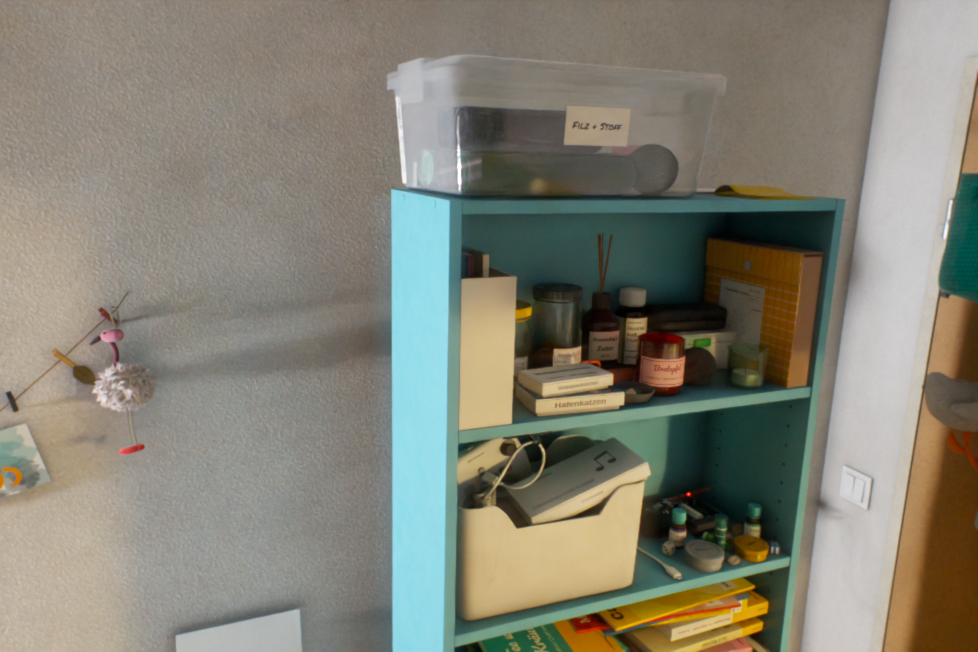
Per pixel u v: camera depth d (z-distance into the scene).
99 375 1.198
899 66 1.646
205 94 1.169
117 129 1.133
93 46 1.099
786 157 1.642
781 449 1.201
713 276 1.258
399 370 1.079
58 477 1.208
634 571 1.143
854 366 1.800
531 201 0.885
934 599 1.648
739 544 1.194
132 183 1.156
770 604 1.249
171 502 1.286
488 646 1.097
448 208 0.848
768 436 1.225
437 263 0.895
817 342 1.120
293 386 1.324
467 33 1.308
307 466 1.367
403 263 1.025
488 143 0.934
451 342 0.884
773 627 1.247
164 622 1.327
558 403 0.975
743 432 1.278
